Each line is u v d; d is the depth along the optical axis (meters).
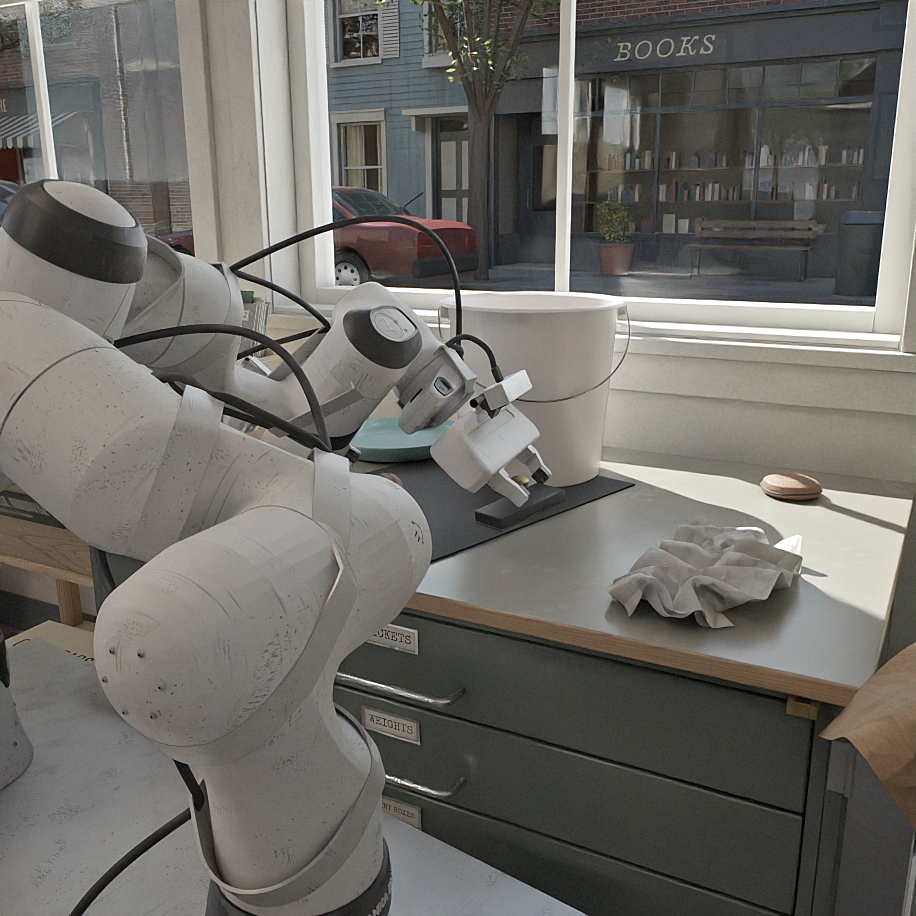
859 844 0.836
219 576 0.480
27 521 1.717
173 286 0.802
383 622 0.595
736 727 0.883
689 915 0.956
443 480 1.411
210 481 0.587
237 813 0.555
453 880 0.805
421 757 1.081
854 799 0.835
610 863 0.988
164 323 0.824
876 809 0.814
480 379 1.341
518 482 1.086
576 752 0.981
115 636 0.467
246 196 1.912
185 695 0.458
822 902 0.881
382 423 1.706
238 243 1.973
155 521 0.578
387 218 0.950
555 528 1.207
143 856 0.838
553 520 1.237
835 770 0.842
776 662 0.850
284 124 1.927
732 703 0.879
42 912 0.772
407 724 1.078
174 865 0.826
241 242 1.946
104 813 0.898
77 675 1.164
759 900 0.913
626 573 1.058
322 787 0.550
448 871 0.816
